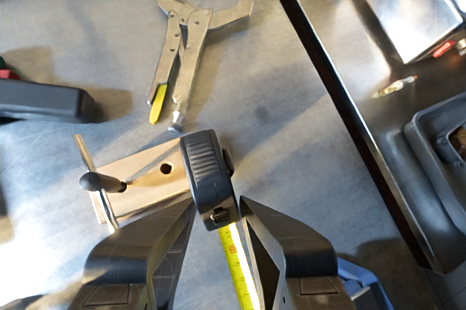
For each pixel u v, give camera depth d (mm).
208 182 106
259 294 99
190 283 232
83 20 278
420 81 361
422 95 356
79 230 228
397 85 337
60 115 223
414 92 354
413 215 308
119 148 251
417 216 308
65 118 227
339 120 300
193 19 282
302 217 265
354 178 285
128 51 278
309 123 293
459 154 329
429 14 290
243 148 272
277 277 98
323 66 366
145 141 257
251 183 264
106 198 164
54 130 245
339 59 347
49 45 265
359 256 264
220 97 282
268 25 317
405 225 329
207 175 107
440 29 285
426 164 313
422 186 320
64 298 214
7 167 231
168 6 287
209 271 238
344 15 368
